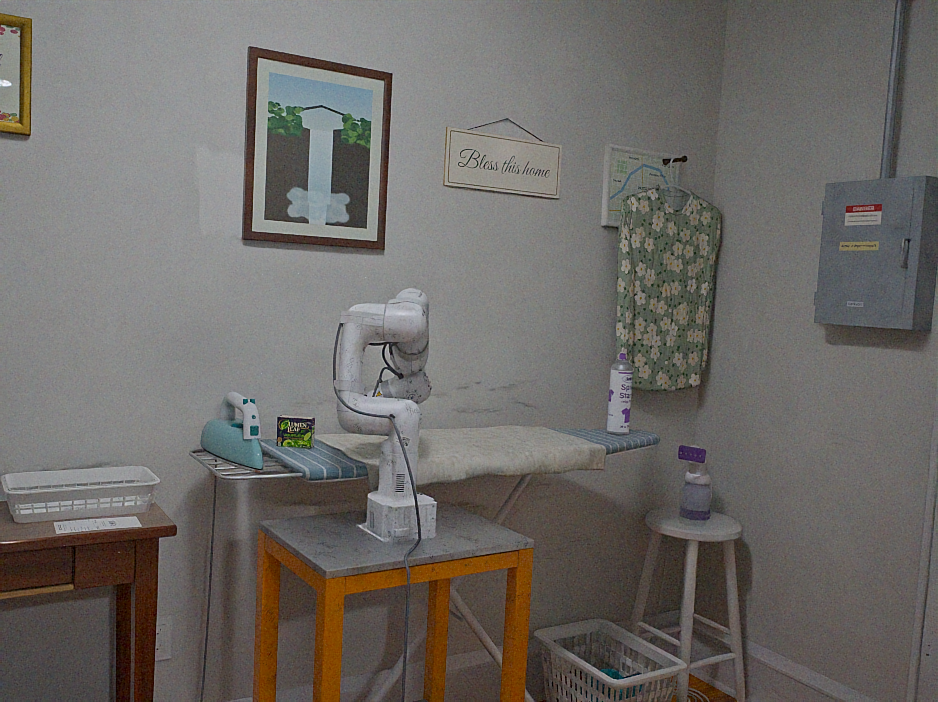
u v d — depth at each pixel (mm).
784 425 2737
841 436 2566
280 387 2255
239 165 2144
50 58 1909
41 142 1916
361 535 1817
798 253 2694
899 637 2410
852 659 2533
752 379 2845
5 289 1908
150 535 1782
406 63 2349
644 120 2798
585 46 2649
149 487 1880
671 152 2871
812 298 2651
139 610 1816
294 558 1718
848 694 2532
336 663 1618
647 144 2814
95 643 2080
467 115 2461
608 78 2706
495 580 2672
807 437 2665
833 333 2589
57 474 1929
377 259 2361
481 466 2080
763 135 2809
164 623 2155
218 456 1969
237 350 2187
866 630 2496
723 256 2950
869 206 2390
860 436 2513
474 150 2474
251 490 2242
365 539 1790
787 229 2729
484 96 2484
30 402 1956
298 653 2356
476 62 2459
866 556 2496
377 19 2293
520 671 1864
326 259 2286
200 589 2199
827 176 2607
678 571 3082
